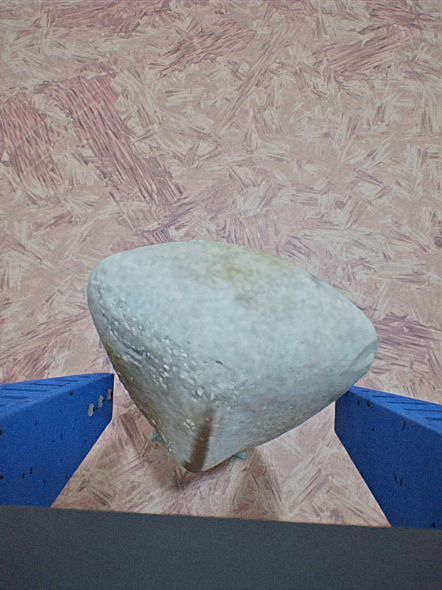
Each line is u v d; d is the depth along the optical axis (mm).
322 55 300
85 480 209
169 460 213
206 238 252
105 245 248
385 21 312
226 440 98
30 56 290
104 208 256
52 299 237
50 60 289
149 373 94
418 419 69
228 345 81
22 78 284
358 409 95
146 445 215
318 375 87
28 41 294
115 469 211
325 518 208
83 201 257
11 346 228
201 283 84
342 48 303
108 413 111
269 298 84
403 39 307
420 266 252
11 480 61
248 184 265
